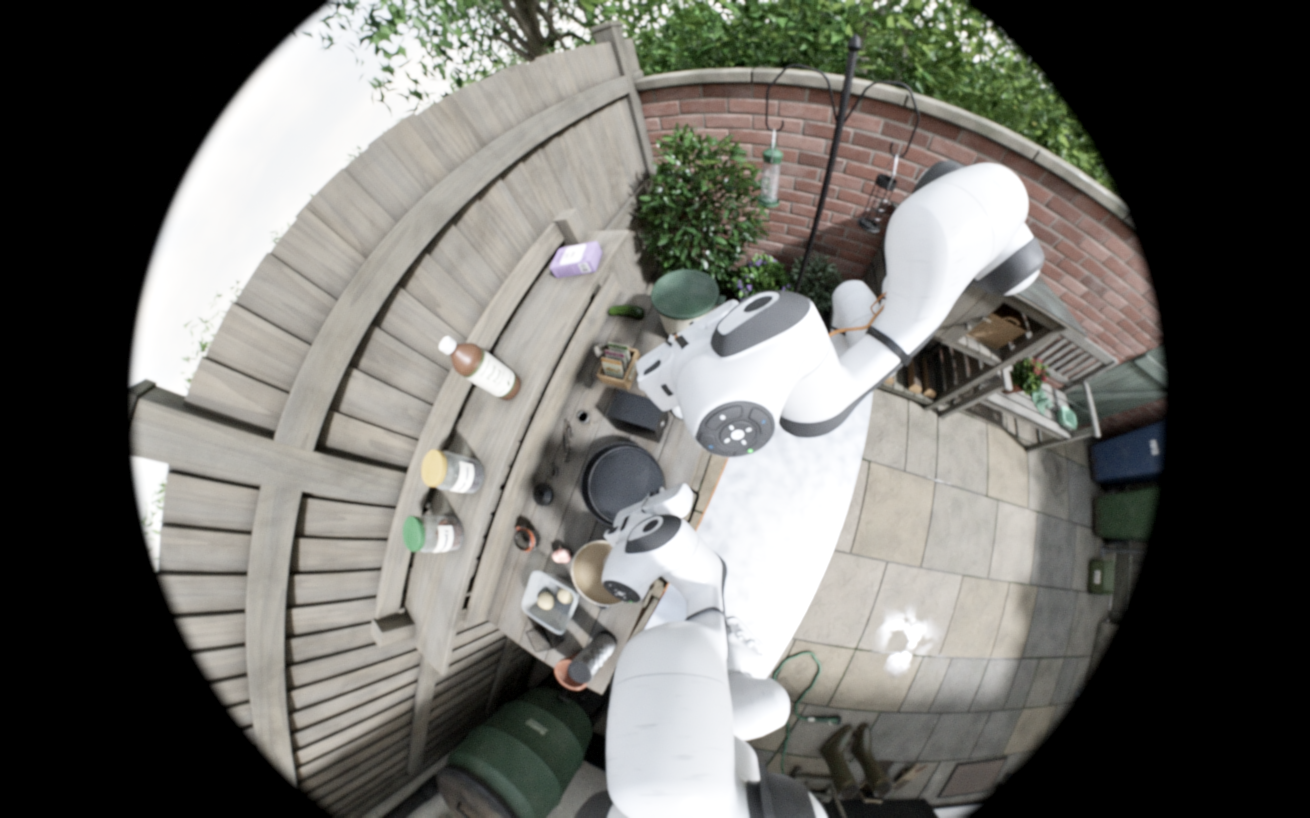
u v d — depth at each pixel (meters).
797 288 1.092
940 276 0.150
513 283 0.642
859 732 0.691
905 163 0.574
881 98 0.401
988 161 0.331
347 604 0.331
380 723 0.310
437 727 0.530
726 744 0.101
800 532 0.658
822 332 0.215
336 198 0.208
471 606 0.641
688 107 0.763
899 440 1.346
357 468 0.373
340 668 0.265
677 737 0.102
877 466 1.339
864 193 0.809
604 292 0.962
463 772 0.334
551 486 0.848
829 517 0.650
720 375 0.226
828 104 0.535
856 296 0.460
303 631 0.212
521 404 0.592
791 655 1.072
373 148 0.215
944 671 0.683
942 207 0.120
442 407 0.546
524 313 0.703
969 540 0.962
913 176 0.599
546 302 0.696
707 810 0.058
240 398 0.152
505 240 0.609
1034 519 0.773
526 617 0.702
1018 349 0.575
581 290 0.680
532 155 0.546
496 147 0.424
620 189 0.989
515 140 0.455
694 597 0.364
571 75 0.476
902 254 0.177
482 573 0.683
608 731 0.121
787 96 0.576
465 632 0.745
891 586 1.057
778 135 0.756
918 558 1.060
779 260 1.454
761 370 0.210
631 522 0.504
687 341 0.317
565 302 0.677
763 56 0.579
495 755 0.446
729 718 0.124
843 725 0.764
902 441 1.338
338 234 0.243
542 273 0.798
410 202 0.339
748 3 0.361
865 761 0.516
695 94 0.695
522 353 0.648
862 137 0.586
